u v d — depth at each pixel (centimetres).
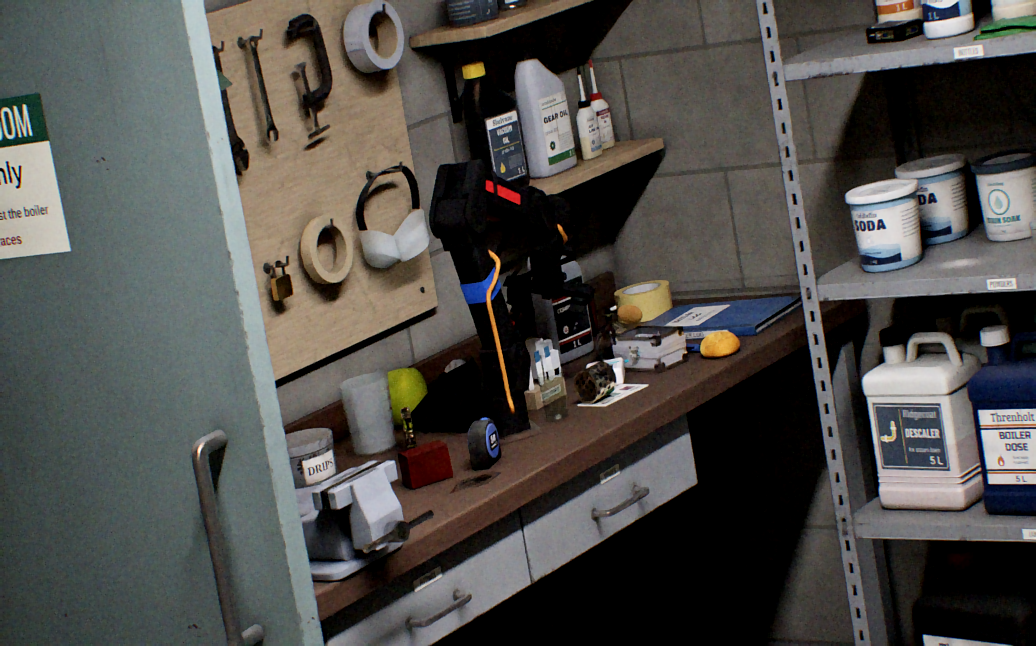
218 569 362.1
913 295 467.8
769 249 537.7
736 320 510.3
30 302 378.6
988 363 472.2
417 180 516.3
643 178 554.0
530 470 443.0
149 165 360.1
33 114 369.8
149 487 374.1
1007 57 492.9
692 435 561.8
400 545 415.1
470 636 524.8
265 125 482.0
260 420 359.7
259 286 479.8
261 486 362.3
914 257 478.8
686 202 548.3
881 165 516.0
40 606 392.0
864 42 479.1
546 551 447.5
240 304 357.1
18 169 373.8
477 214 454.8
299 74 489.1
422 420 486.0
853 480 525.7
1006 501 470.8
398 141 509.4
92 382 375.5
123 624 383.3
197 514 370.2
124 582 381.2
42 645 393.7
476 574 433.5
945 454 478.9
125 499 377.2
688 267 552.0
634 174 555.3
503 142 516.4
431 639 424.7
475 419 480.7
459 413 478.3
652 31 543.6
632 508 466.0
